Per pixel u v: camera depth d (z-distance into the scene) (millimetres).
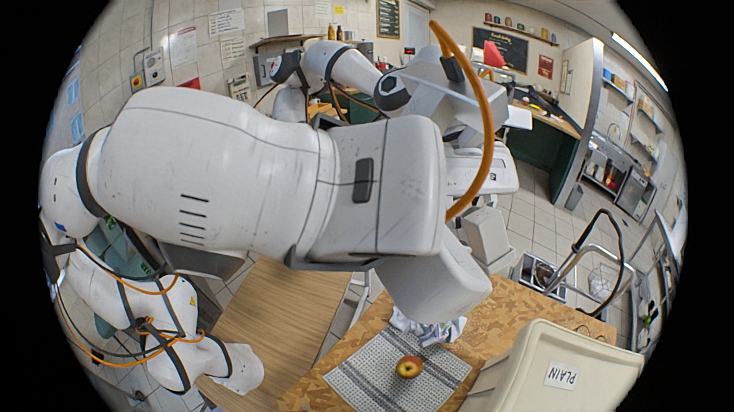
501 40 2412
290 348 538
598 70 741
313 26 1531
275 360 500
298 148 102
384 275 156
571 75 1469
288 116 587
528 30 1936
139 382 432
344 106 1848
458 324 465
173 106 62
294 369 485
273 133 99
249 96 1386
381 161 98
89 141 68
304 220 103
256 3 996
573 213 1764
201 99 74
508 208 1894
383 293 573
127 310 159
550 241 1506
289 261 107
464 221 280
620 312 639
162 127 57
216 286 1307
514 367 202
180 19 613
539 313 445
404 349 442
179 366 180
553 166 2153
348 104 1812
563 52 1681
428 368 395
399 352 436
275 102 599
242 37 1106
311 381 379
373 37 2189
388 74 335
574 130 1455
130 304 172
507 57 2547
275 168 94
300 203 99
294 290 703
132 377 418
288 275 751
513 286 539
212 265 115
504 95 95
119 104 554
